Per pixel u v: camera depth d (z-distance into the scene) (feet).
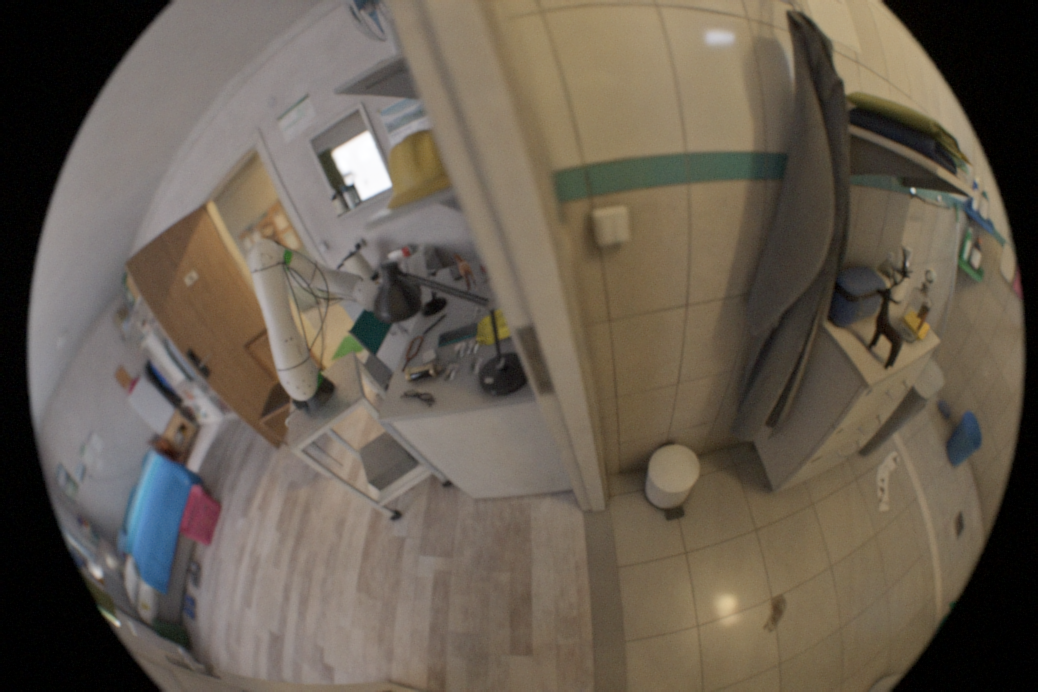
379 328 4.918
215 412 8.384
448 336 3.669
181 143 2.744
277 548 4.304
